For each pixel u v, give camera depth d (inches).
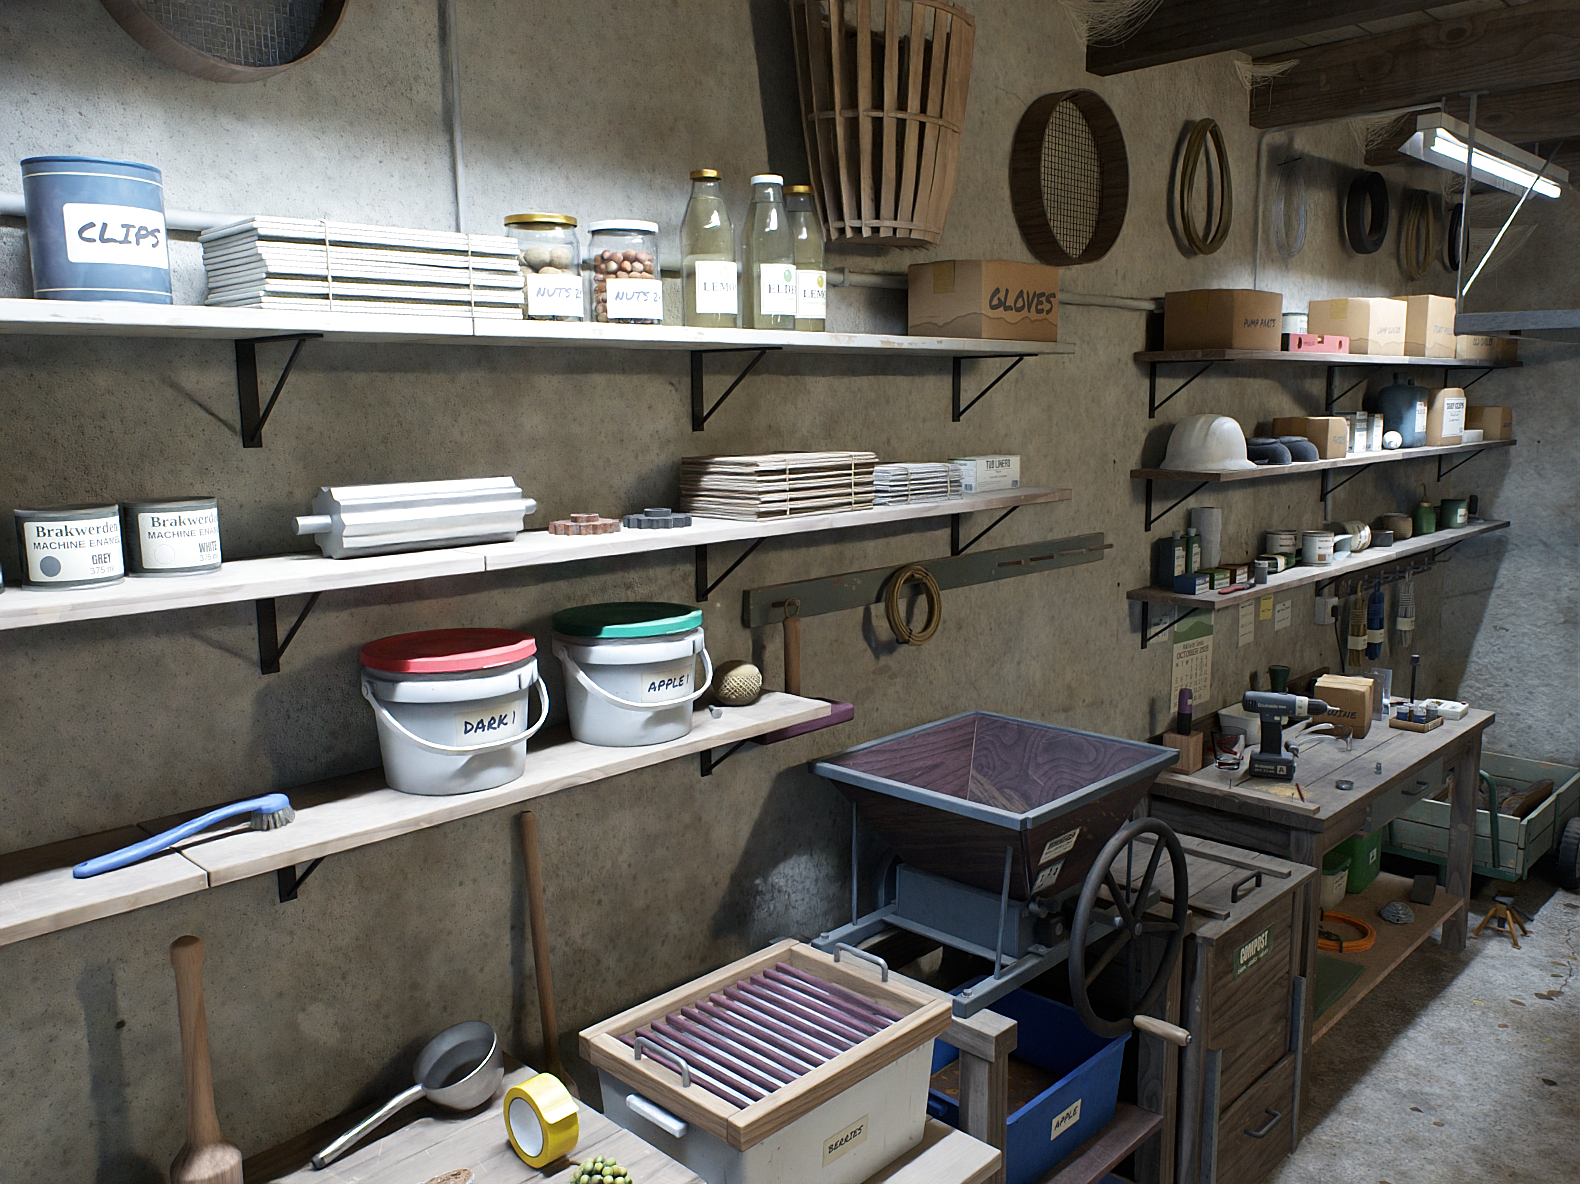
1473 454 192.69
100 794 60.31
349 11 65.12
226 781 64.61
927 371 102.48
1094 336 120.26
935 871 94.56
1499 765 194.56
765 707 82.78
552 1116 64.50
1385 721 152.32
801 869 97.57
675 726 74.82
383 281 58.47
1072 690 124.02
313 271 55.82
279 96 63.00
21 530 52.43
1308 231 152.81
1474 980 152.52
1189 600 124.71
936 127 87.58
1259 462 132.56
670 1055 70.94
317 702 67.72
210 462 62.41
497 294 62.58
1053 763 100.61
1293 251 145.96
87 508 55.40
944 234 102.25
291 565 60.21
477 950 76.75
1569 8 116.61
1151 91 123.18
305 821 61.32
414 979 73.78
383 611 69.95
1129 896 97.86
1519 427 193.86
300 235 55.43
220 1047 65.82
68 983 60.14
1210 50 107.99
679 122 81.43
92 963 60.83
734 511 79.45
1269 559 140.77
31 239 51.42
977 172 104.55
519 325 63.51
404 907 72.81
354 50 65.52
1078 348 118.44
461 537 66.69
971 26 89.32
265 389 63.99
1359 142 160.58
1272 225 145.52
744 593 89.71
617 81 77.62
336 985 70.22
